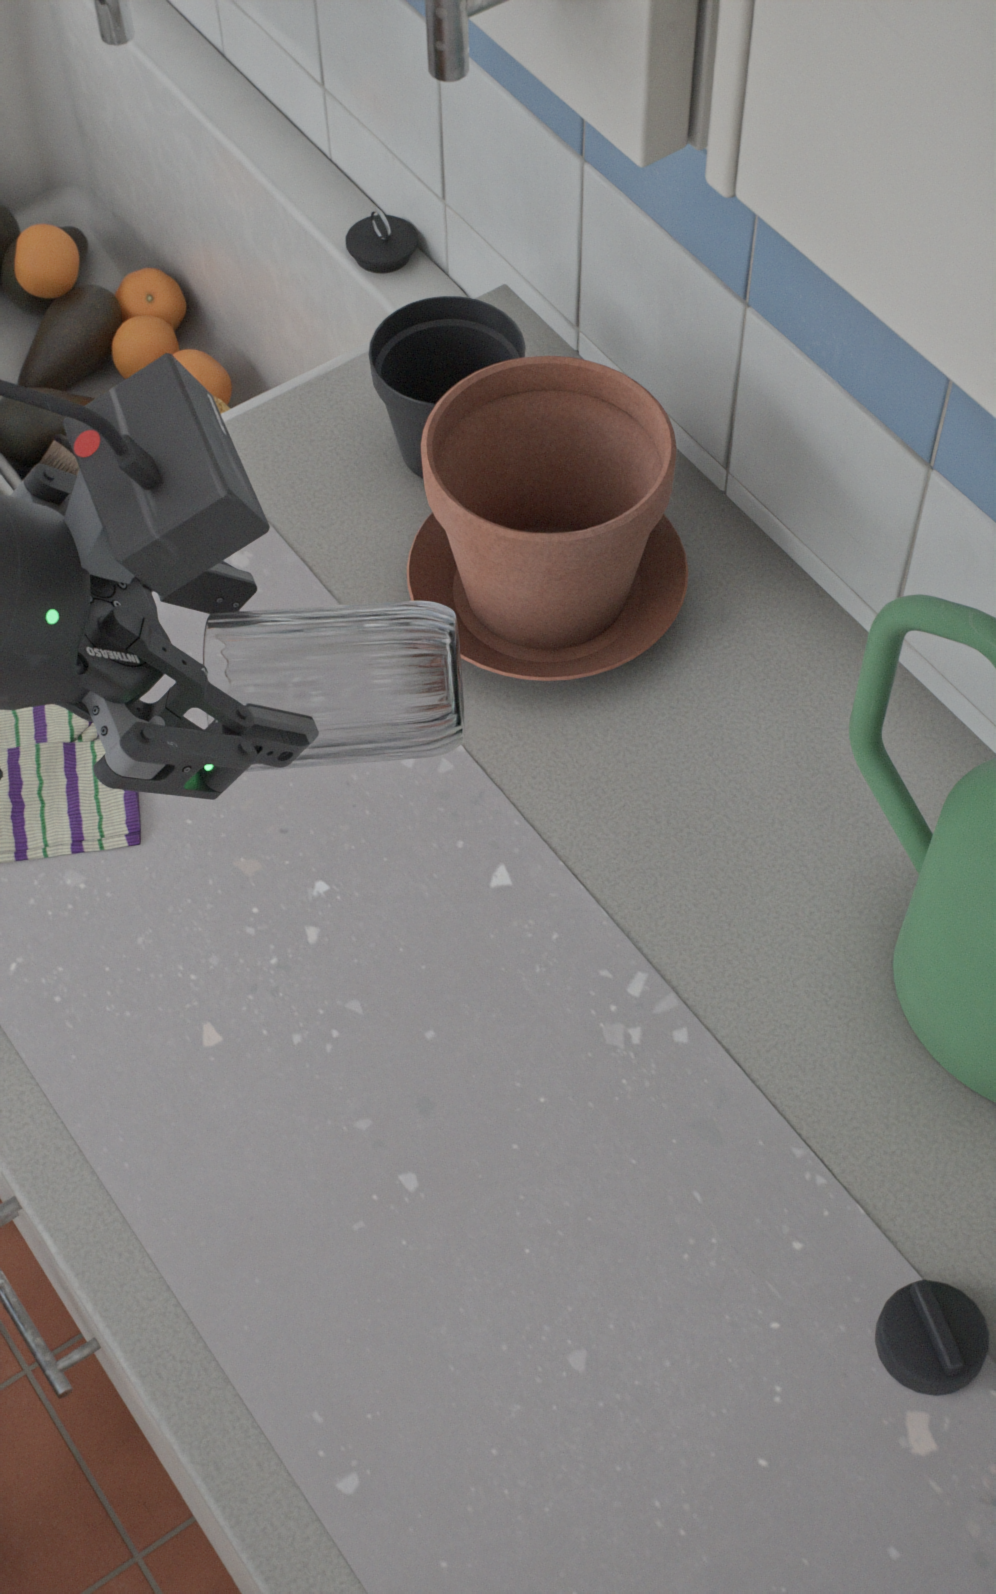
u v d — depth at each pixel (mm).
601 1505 924
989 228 487
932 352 529
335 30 1399
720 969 1080
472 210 1362
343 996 1071
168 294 1722
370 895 1105
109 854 1121
